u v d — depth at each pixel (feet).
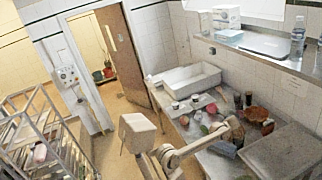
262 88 4.982
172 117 5.425
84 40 16.593
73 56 8.671
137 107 12.900
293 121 4.128
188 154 2.890
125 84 12.767
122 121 2.914
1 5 11.357
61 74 8.580
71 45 8.394
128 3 8.442
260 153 3.662
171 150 2.730
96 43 17.075
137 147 2.715
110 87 16.748
